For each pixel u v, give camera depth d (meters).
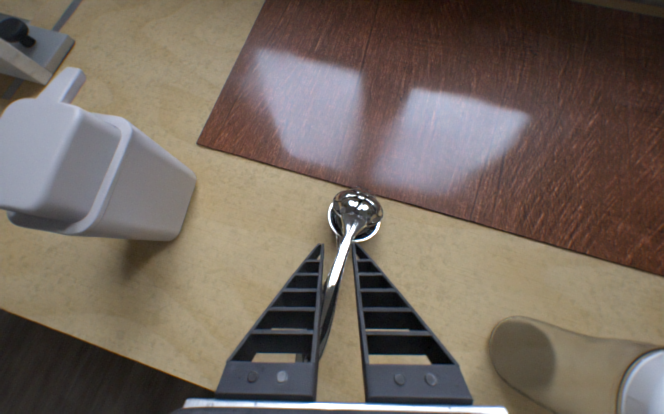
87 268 0.244
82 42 0.320
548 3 0.316
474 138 0.269
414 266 0.238
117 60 0.311
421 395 0.093
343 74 0.295
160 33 0.321
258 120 0.281
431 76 0.291
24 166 0.135
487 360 0.216
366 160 0.265
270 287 0.236
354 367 0.217
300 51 0.305
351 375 0.215
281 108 0.285
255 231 0.250
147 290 0.238
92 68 0.309
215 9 0.330
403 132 0.273
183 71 0.304
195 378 0.217
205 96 0.294
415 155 0.265
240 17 0.325
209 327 0.228
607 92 0.280
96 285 0.240
